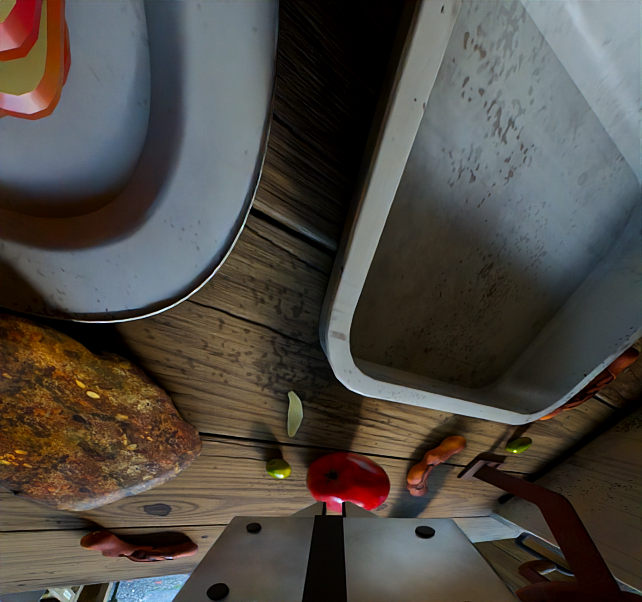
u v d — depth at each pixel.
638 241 0.148
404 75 0.062
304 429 0.200
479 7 0.081
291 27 0.077
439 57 0.062
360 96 0.089
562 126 0.107
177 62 0.071
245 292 0.123
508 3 0.082
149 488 0.163
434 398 0.149
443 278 0.140
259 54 0.071
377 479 0.184
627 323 0.156
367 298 0.137
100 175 0.085
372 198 0.077
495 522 0.549
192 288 0.106
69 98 0.074
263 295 0.126
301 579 0.066
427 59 0.061
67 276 0.094
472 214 0.121
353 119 0.093
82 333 0.118
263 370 0.155
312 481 0.194
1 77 0.064
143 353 0.131
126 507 0.211
